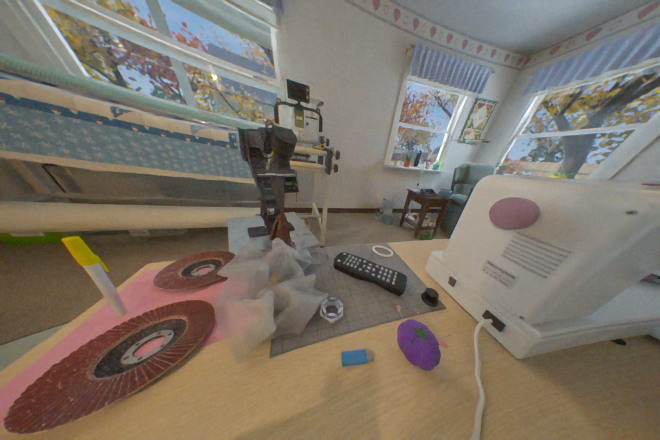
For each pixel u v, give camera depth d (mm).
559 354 367
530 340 311
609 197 249
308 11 1789
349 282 430
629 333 413
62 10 1319
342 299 382
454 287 422
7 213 1166
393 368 284
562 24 2266
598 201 252
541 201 288
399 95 2332
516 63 2714
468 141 2077
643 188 264
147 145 1083
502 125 2906
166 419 228
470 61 2479
